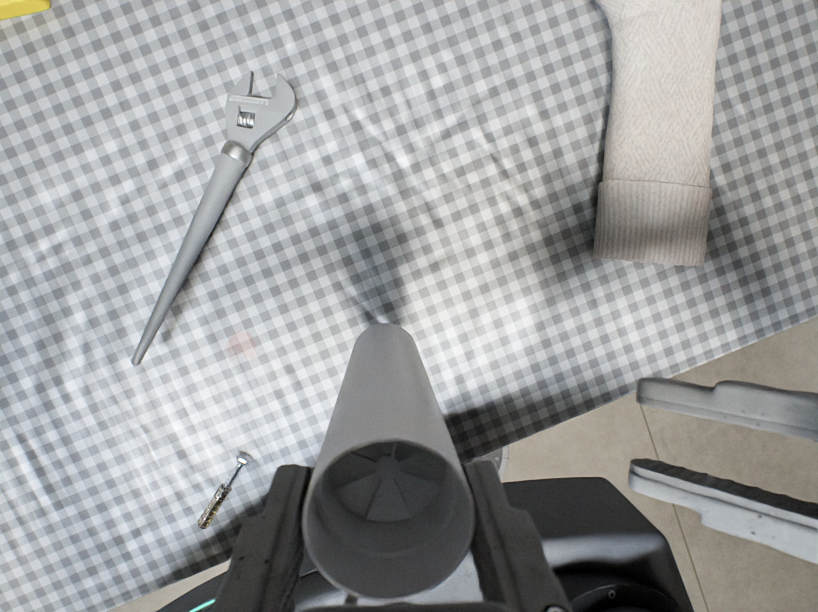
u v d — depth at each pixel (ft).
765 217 1.520
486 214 1.479
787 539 0.526
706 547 4.453
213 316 1.473
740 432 4.351
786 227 1.526
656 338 1.545
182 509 1.531
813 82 1.483
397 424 0.477
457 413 1.540
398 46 1.416
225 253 1.455
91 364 1.471
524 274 1.503
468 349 1.520
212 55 1.395
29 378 1.467
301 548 0.458
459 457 1.556
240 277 1.464
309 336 1.493
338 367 1.507
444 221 1.475
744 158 1.497
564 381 1.545
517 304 1.512
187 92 1.403
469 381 1.531
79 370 1.471
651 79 1.336
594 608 0.840
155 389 1.488
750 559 4.486
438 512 0.542
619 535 0.919
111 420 1.491
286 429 1.520
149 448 1.506
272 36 1.397
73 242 1.431
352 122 1.432
